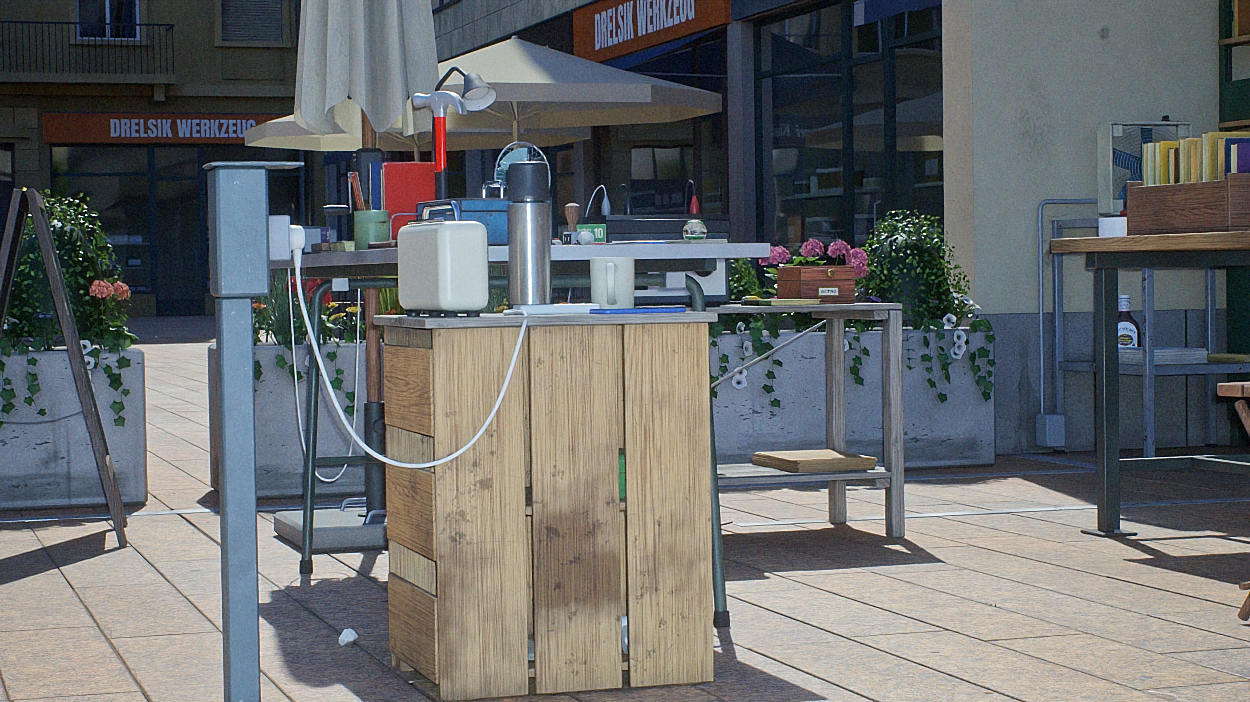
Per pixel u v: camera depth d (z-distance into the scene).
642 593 3.877
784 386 7.895
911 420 8.042
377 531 5.952
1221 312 8.911
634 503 3.868
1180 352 8.258
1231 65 8.838
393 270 4.637
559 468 3.826
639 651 3.878
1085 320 8.734
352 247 4.892
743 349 7.803
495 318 3.774
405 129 6.242
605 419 3.848
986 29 8.599
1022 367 8.660
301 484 7.400
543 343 3.812
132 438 7.235
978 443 8.123
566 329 3.823
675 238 5.932
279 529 6.244
